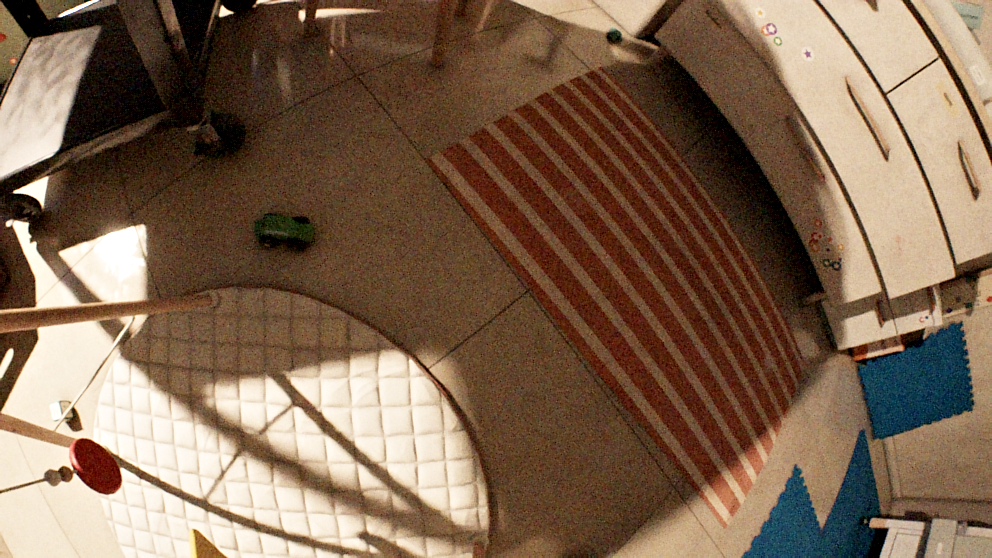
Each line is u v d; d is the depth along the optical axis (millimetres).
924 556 422
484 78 904
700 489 728
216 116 575
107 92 441
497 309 738
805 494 813
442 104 846
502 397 689
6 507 252
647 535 663
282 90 754
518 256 777
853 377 1088
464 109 857
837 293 856
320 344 613
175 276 582
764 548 709
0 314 145
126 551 346
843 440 964
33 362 398
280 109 739
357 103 791
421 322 693
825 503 845
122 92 452
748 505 751
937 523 464
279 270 649
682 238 921
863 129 548
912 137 452
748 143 936
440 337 694
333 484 543
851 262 772
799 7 525
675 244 907
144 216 588
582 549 624
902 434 982
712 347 851
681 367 808
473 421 663
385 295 690
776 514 757
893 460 1039
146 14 284
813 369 983
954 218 407
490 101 884
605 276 818
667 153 1003
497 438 663
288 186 698
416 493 576
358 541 517
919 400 828
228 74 729
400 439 600
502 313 738
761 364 892
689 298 870
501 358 711
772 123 828
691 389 798
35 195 483
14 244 434
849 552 809
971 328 586
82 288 496
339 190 724
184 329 544
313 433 563
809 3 496
